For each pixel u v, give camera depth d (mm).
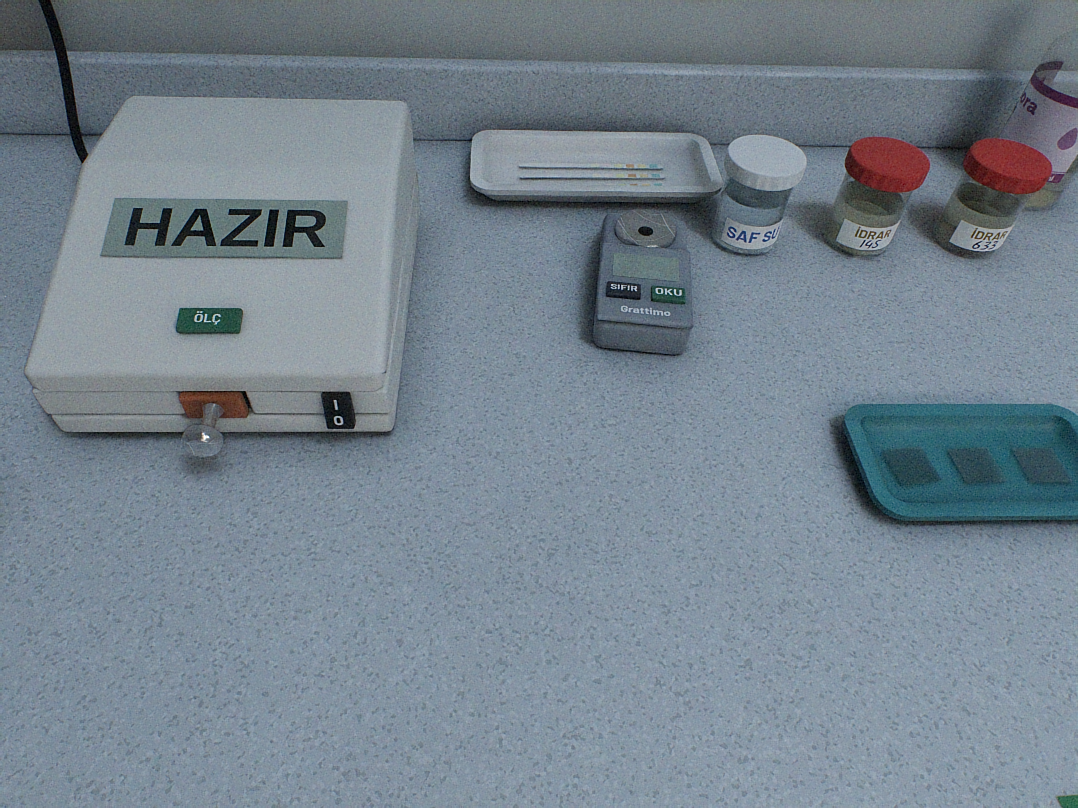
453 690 306
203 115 429
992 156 476
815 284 487
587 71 551
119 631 318
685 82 559
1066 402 425
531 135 566
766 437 400
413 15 544
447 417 402
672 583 341
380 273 373
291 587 334
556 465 383
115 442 384
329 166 399
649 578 342
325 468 377
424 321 452
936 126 592
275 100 443
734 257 504
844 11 550
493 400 411
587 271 488
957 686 314
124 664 308
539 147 571
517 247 503
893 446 396
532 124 581
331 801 277
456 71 548
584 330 451
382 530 354
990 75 566
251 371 349
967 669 319
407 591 334
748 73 556
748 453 393
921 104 578
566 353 437
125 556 341
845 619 332
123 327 355
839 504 373
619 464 385
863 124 589
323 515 359
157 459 377
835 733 300
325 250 376
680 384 424
